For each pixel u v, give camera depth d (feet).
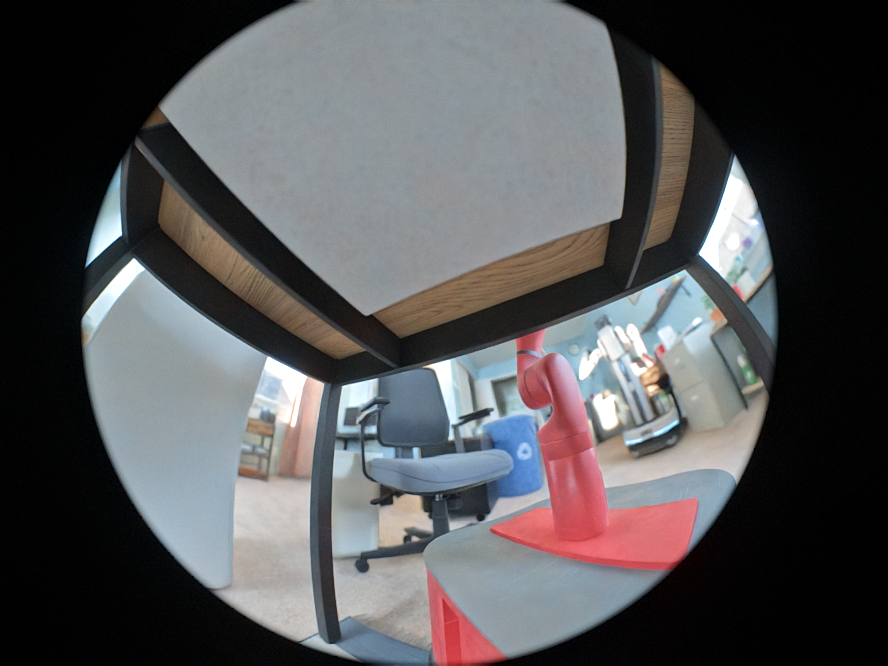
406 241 0.570
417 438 2.944
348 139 0.317
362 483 2.009
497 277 0.917
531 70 0.174
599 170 0.347
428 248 0.595
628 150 0.303
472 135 0.330
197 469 0.585
